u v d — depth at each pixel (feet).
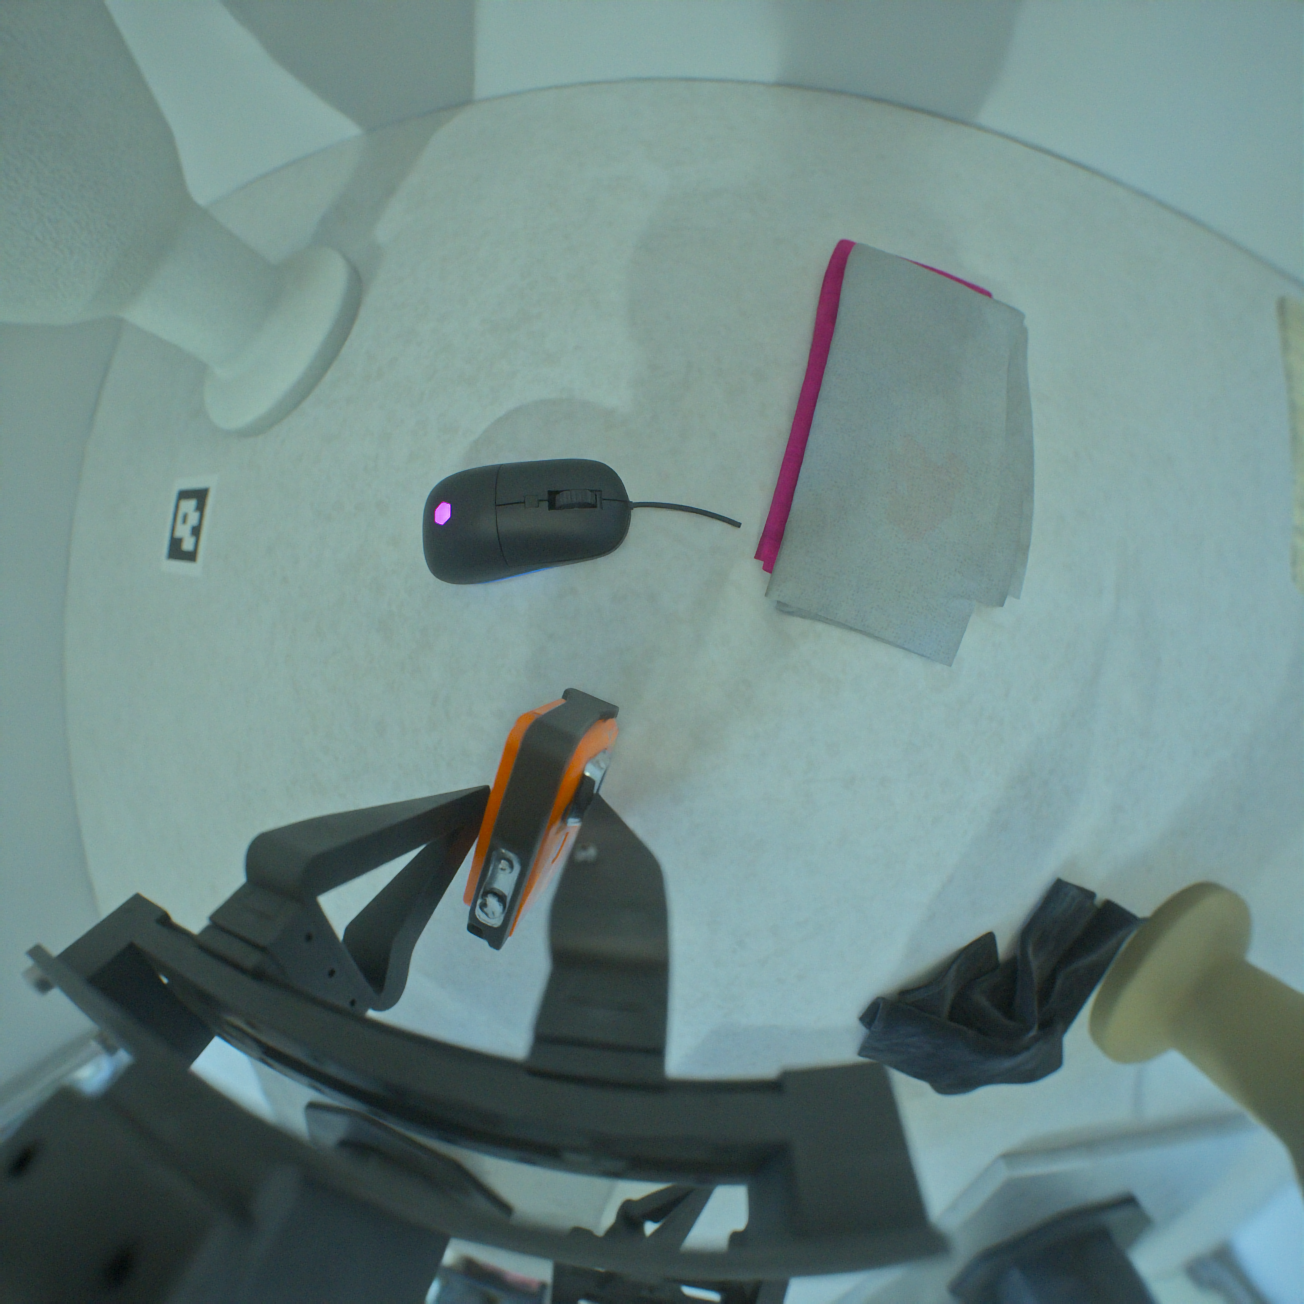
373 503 0.611
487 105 0.527
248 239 0.637
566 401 0.559
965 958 0.519
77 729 0.863
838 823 0.548
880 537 0.468
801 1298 0.645
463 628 0.601
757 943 0.575
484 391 0.574
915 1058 0.483
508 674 0.596
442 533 0.503
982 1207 0.488
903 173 0.438
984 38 0.252
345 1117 0.668
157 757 0.761
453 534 0.498
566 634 0.581
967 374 0.427
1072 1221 0.425
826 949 0.561
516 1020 0.646
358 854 0.263
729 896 0.576
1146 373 0.402
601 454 0.558
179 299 0.354
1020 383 0.419
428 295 0.576
